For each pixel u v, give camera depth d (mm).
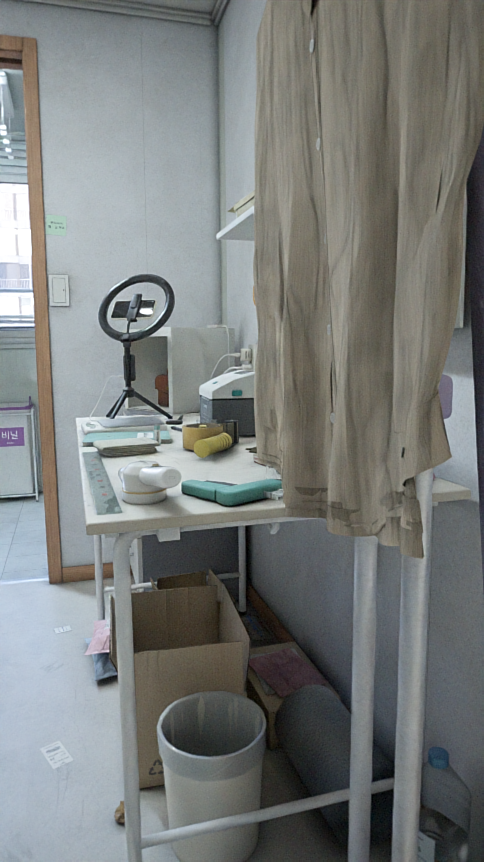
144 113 2319
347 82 461
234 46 2140
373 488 466
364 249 443
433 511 1079
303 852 1118
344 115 475
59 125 2238
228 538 2198
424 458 341
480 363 391
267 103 681
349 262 467
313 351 586
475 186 393
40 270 2272
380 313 442
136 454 1270
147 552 2118
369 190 432
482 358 390
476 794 989
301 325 591
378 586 1291
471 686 992
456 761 1040
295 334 594
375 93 413
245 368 2008
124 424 1576
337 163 496
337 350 533
